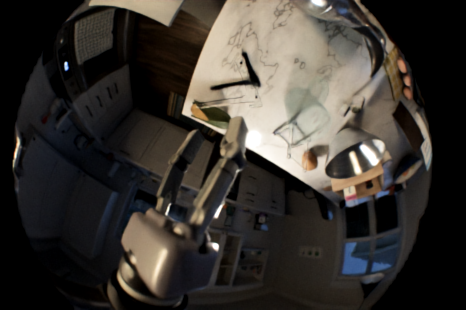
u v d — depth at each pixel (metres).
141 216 0.051
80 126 0.662
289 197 2.966
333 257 1.114
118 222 1.237
